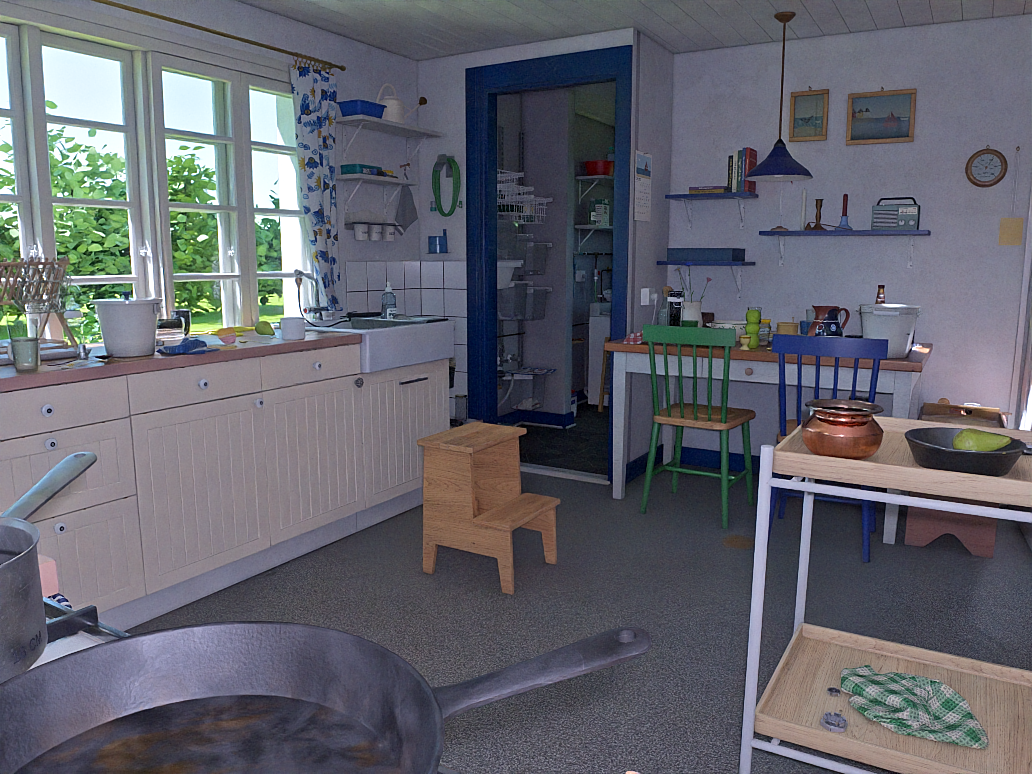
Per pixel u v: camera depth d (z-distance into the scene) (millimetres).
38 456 2036
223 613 2492
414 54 4080
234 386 2580
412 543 3130
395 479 3357
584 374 6257
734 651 2259
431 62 4181
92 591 2201
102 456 2195
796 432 1540
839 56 3652
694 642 2315
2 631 492
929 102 3488
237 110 3204
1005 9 3187
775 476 3055
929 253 3581
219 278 3210
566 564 2918
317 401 2917
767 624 2427
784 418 3002
